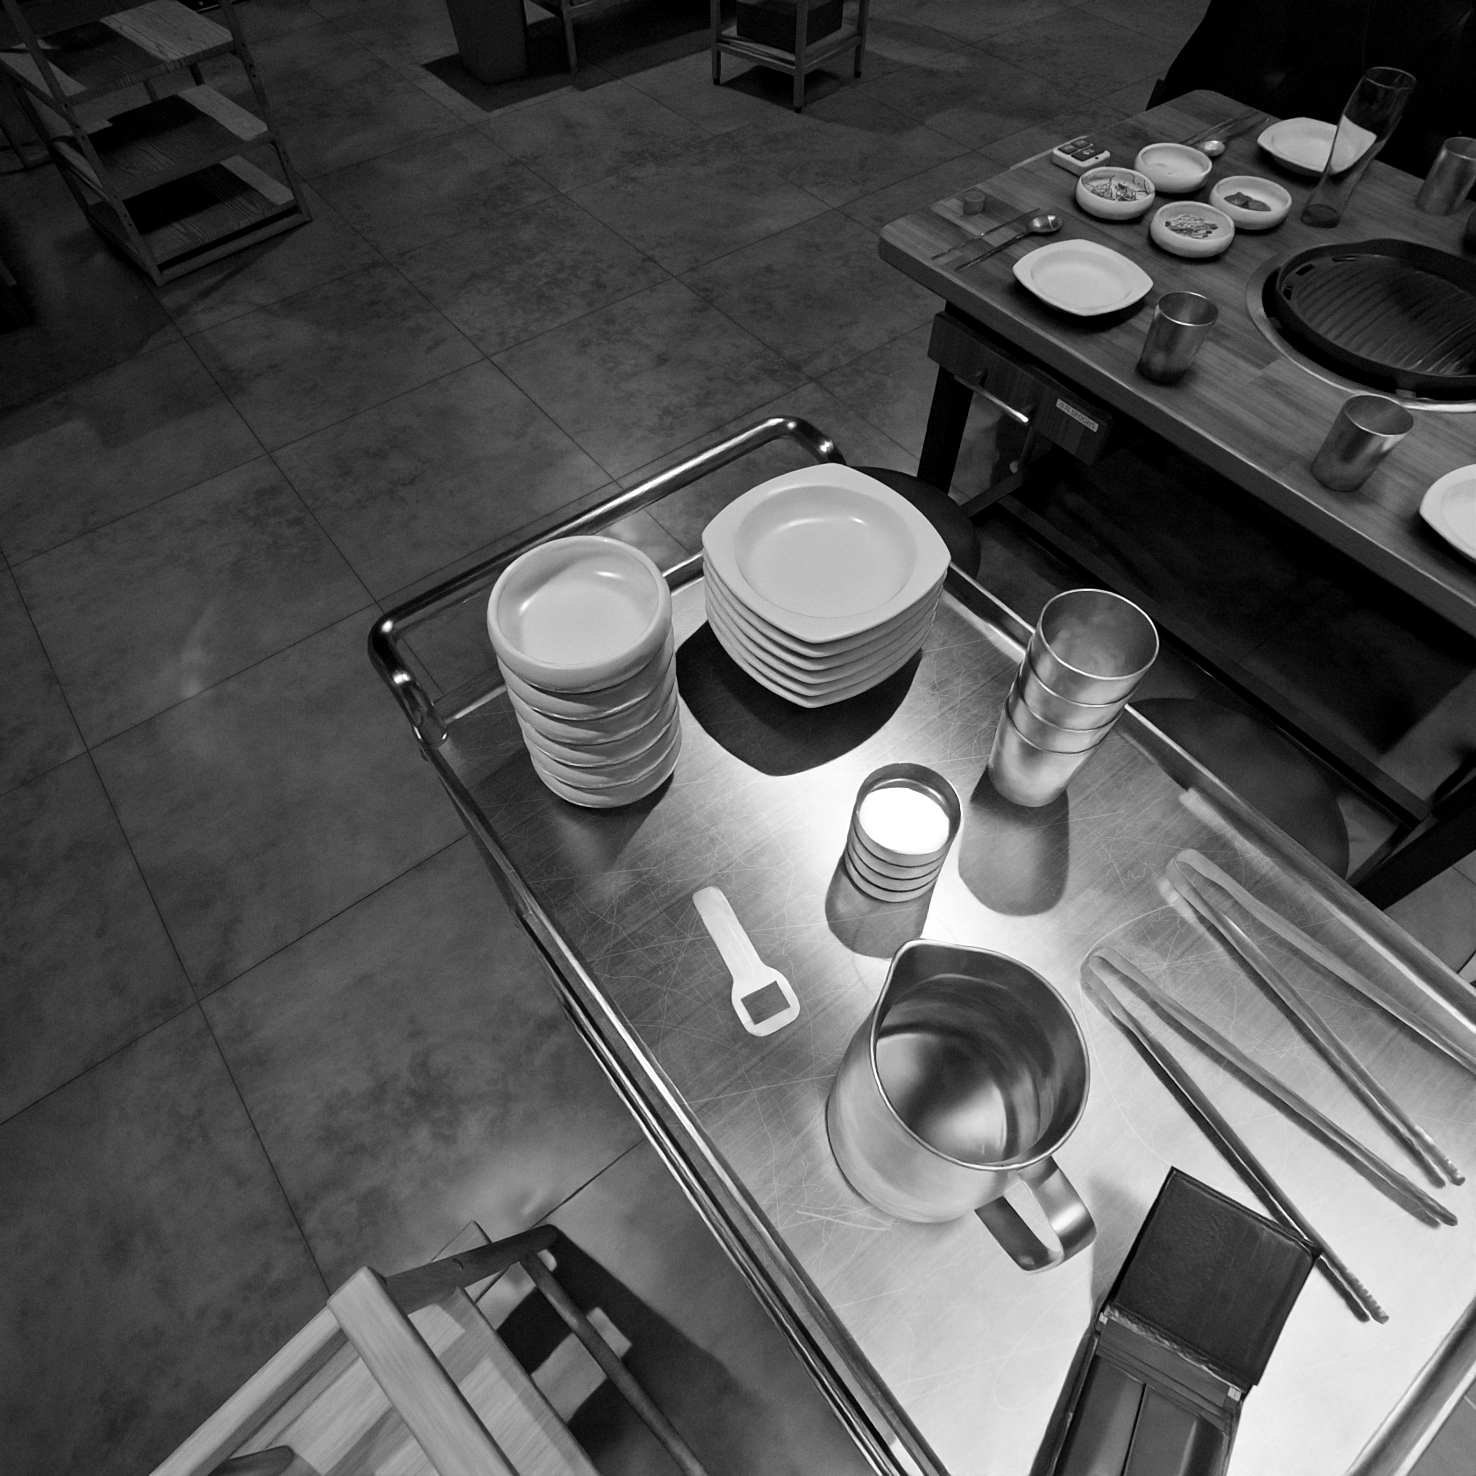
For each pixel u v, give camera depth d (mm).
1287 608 1874
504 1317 1213
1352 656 1804
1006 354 1290
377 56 3429
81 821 1634
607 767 627
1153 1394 469
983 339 1310
